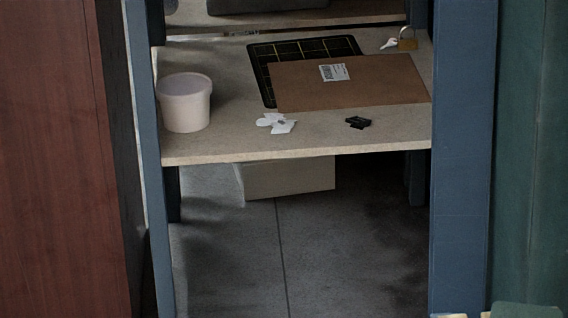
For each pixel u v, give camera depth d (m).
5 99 2.014
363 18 2.627
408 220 2.701
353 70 2.373
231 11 2.653
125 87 2.425
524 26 1.264
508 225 1.407
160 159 2.104
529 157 1.280
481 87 1.397
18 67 1.989
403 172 2.829
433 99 1.432
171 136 2.176
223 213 2.758
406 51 2.457
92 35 1.972
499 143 1.423
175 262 2.592
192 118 2.172
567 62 1.210
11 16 1.948
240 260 2.588
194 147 2.137
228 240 2.659
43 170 2.080
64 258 2.165
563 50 1.204
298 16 2.639
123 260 2.175
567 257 1.320
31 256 2.158
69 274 2.181
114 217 2.133
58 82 2.007
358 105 2.242
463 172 1.448
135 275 2.360
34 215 2.120
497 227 1.474
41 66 1.991
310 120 2.210
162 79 2.208
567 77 1.218
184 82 2.197
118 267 2.181
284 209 2.762
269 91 2.316
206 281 2.525
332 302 2.444
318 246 2.624
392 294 2.460
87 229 2.140
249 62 2.440
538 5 1.201
